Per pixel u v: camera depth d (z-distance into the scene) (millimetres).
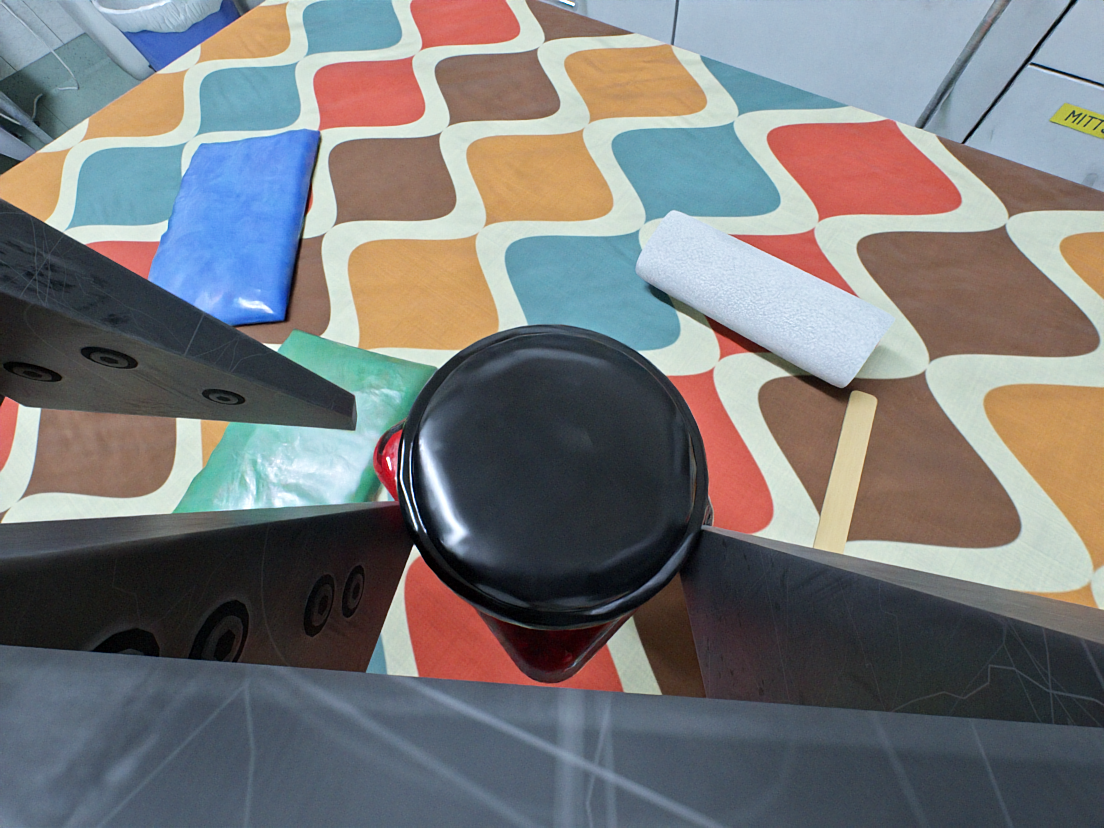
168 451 375
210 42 617
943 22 465
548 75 524
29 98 1881
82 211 503
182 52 1300
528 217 441
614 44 536
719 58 636
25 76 1842
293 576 59
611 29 548
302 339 389
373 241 447
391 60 563
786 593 62
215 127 542
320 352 382
